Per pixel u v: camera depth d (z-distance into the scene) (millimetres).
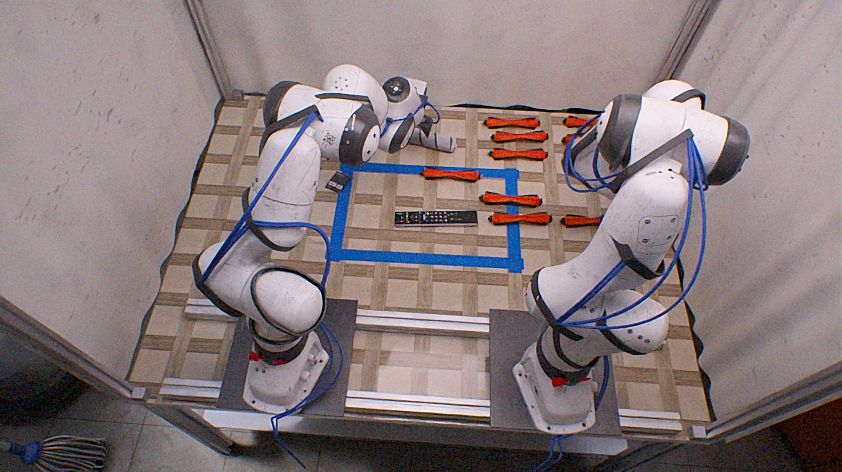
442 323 1342
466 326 1331
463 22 1520
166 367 1311
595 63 1622
